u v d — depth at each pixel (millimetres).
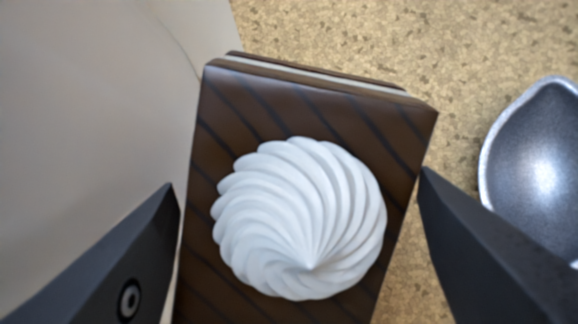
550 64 245
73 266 73
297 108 88
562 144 228
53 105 127
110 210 170
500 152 231
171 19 301
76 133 139
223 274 101
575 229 214
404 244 243
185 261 100
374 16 270
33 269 139
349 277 79
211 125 89
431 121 88
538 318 57
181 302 104
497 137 220
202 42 293
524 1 254
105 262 73
